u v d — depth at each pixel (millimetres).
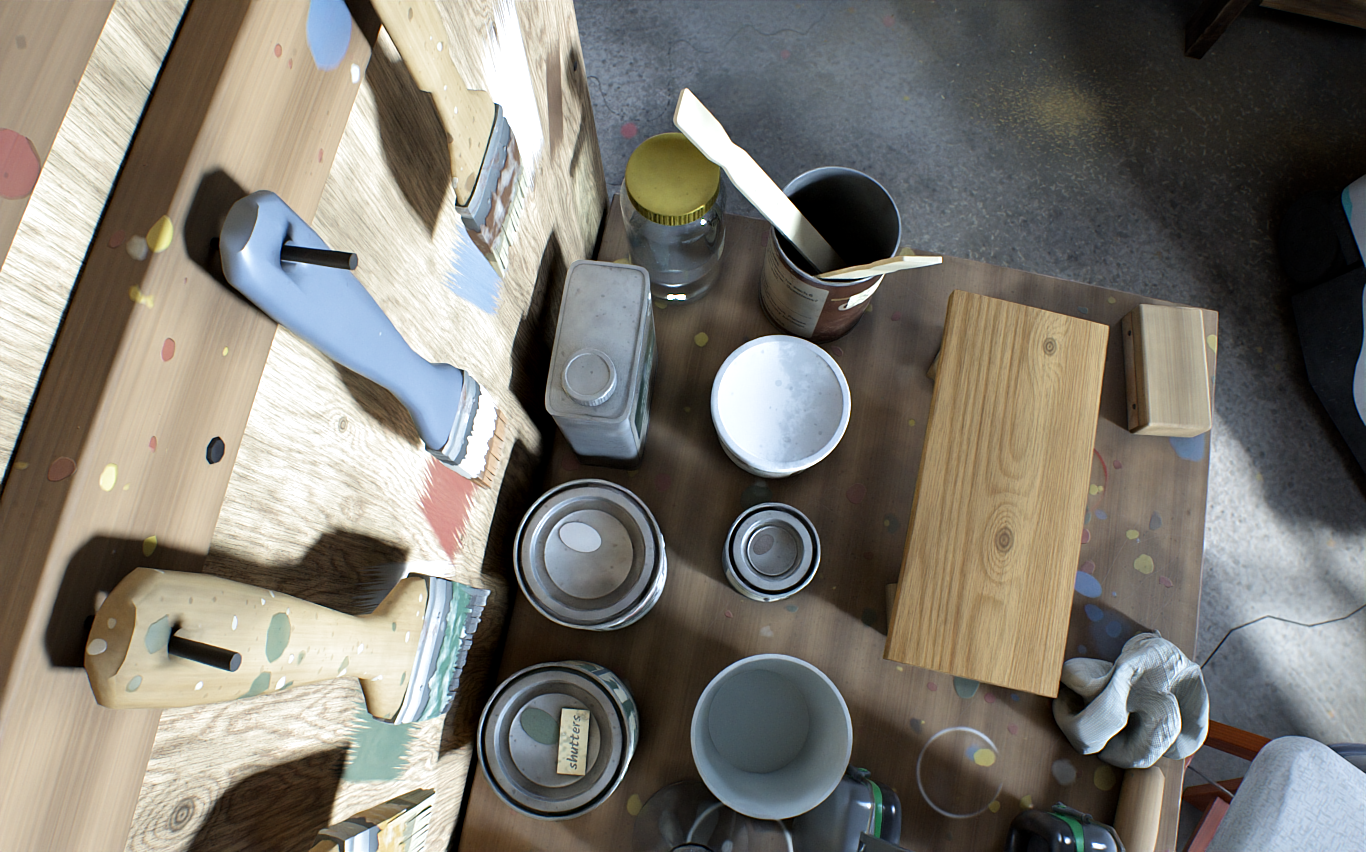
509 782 610
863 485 779
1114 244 1744
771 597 684
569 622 639
